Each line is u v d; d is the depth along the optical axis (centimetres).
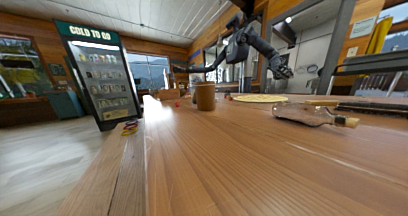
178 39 430.2
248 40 81.7
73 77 318.6
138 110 214.0
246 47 93.3
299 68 451.5
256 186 7.1
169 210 6.1
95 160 50.8
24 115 279.8
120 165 46.3
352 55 130.1
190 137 14.7
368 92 449.0
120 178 39.3
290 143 11.9
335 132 13.6
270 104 33.3
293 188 6.8
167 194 7.0
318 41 390.3
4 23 240.0
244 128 16.6
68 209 29.7
